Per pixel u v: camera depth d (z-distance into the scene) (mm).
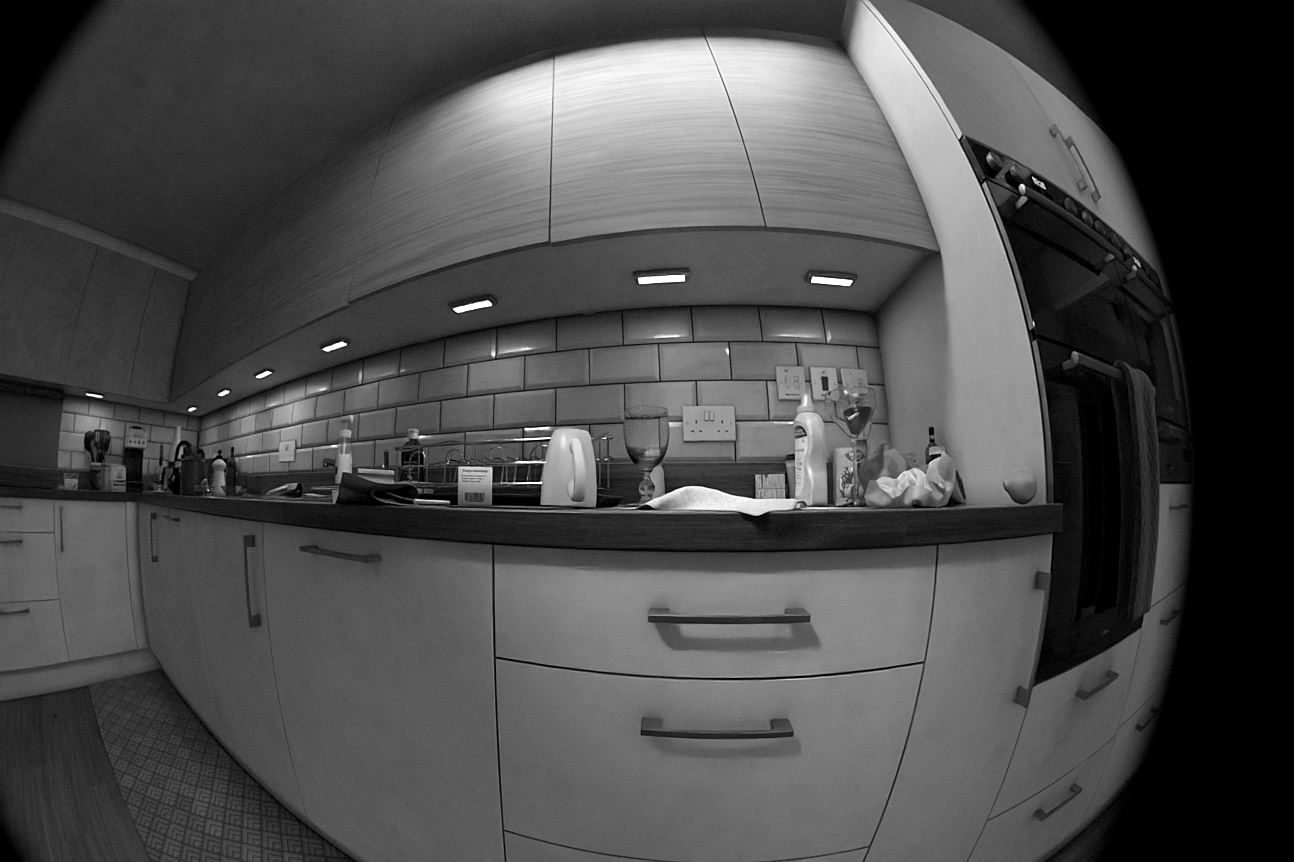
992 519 269
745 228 603
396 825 548
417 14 692
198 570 813
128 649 1005
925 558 323
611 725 439
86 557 830
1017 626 251
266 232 1127
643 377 1030
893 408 774
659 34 646
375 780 561
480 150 787
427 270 809
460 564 509
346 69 836
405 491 635
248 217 1457
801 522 362
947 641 301
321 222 980
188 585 851
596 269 845
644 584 435
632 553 441
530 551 479
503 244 749
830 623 363
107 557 958
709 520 394
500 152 768
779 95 556
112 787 411
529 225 732
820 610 369
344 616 580
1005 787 209
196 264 1646
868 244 557
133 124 480
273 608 656
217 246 1576
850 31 405
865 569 352
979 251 330
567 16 766
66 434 890
